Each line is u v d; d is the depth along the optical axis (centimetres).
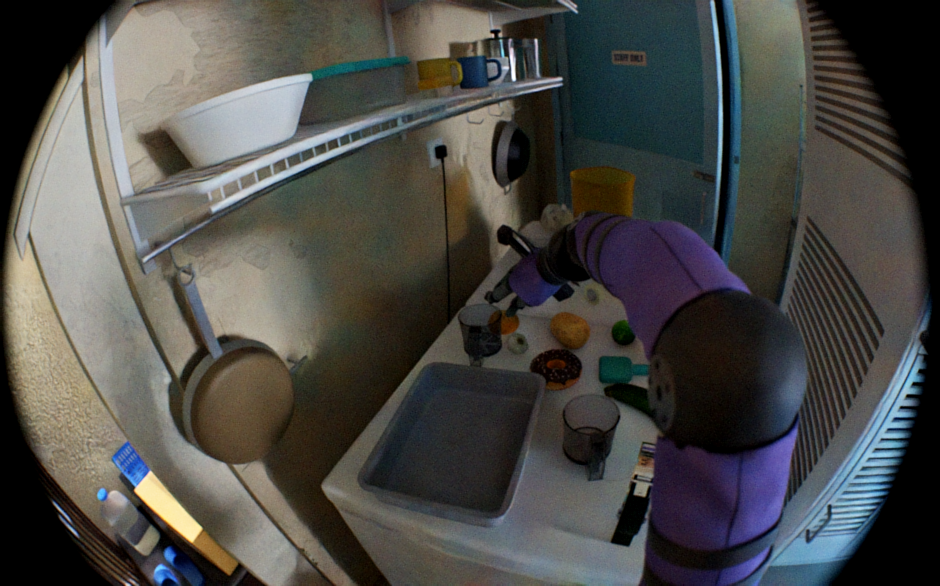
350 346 103.9
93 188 41.9
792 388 15.6
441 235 140.1
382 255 111.7
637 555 48.5
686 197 162.9
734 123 170.1
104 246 45.9
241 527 75.4
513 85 104.3
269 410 70.2
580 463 64.9
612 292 35.5
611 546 50.9
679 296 22.0
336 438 101.6
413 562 69.7
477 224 165.6
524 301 63.4
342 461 70.6
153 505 86.3
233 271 68.7
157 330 54.5
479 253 171.0
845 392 46.3
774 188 175.8
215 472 69.9
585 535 53.4
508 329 97.7
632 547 49.9
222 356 61.6
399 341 124.8
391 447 68.7
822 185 62.2
